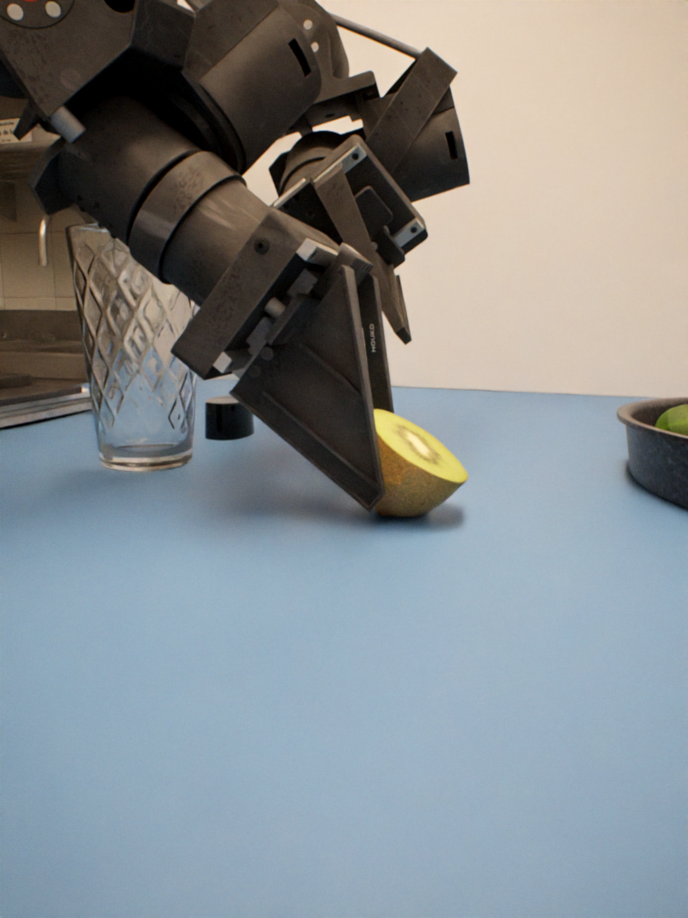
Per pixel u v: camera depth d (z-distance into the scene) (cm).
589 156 81.2
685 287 81.0
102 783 14.1
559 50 79.9
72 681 18.0
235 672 18.7
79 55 27.3
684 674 18.8
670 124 78.2
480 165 84.6
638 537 30.6
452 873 11.9
